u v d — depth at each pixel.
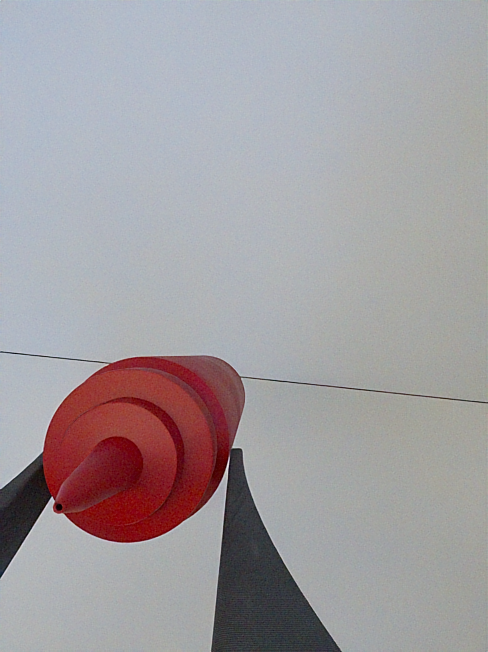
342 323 0.461
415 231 0.375
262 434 0.487
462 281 0.406
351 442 0.483
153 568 0.388
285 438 0.484
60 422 0.122
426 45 0.281
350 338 0.475
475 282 0.406
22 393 0.516
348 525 0.419
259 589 0.085
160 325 0.494
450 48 0.281
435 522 0.424
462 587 0.385
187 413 0.121
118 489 0.100
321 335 0.477
